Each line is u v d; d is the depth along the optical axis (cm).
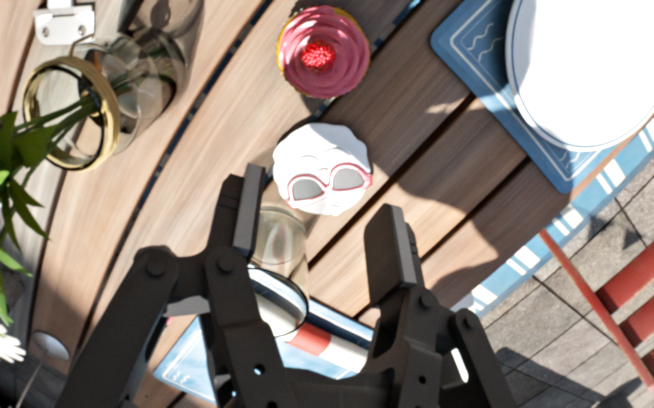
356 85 25.8
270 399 7.2
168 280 8.3
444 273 38.6
